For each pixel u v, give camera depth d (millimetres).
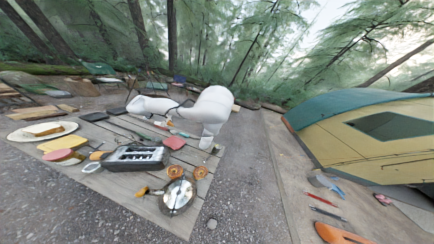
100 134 673
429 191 1681
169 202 357
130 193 436
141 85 3686
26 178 814
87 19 5227
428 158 1033
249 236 808
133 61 7357
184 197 378
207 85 5923
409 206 1456
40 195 749
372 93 2078
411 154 1070
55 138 578
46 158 401
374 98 1874
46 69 2554
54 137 566
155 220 381
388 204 1401
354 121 1761
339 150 1629
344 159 1494
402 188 1790
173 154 663
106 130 715
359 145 1467
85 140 565
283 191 1217
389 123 1420
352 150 1490
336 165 1533
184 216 410
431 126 1149
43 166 906
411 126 1253
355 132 1625
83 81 1943
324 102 2619
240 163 1459
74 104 1803
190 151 719
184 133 851
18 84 1843
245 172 1345
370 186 1647
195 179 552
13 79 1785
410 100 1553
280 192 1197
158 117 432
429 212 1441
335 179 1554
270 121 3379
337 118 2026
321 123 2230
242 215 920
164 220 387
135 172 514
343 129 1798
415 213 1370
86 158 520
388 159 1187
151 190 385
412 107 1434
